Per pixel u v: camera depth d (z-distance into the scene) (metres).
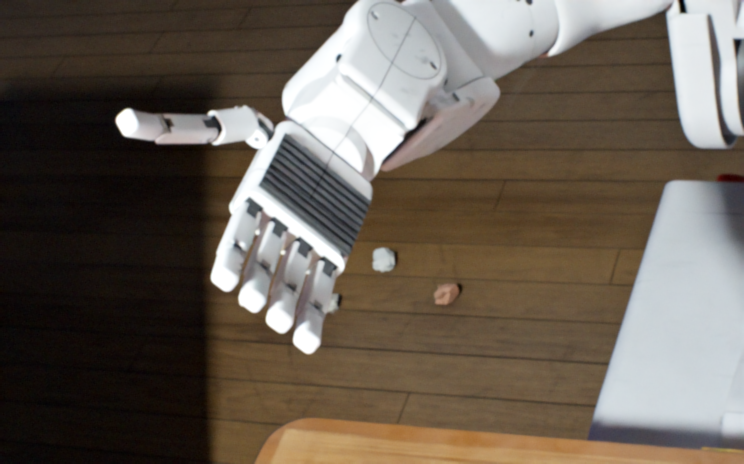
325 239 0.891
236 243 0.844
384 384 2.222
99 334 2.492
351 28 0.970
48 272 2.666
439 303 2.315
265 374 2.308
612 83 2.654
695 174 2.403
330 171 0.926
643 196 2.396
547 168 2.517
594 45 2.761
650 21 2.773
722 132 1.274
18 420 2.379
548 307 2.256
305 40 3.050
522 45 1.105
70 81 3.177
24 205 2.854
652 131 2.519
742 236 1.712
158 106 3.004
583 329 2.201
